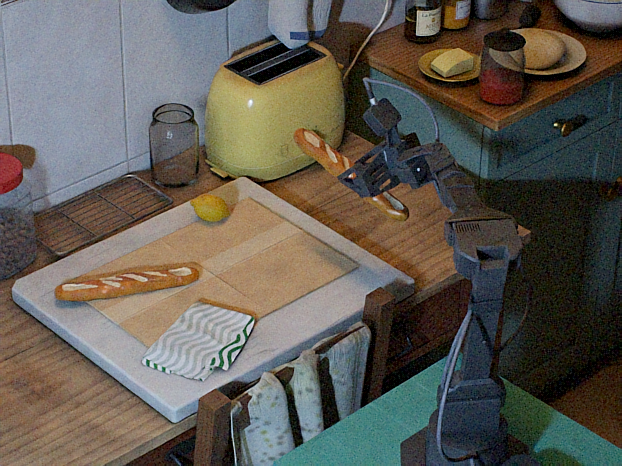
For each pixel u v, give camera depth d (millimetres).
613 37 3839
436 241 3333
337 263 3208
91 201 3431
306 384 2944
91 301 3104
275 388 2892
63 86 3306
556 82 3672
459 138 3644
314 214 3403
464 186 2791
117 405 2927
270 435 2928
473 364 2740
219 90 3441
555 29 3866
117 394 2951
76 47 3289
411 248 3313
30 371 2998
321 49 3528
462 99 3609
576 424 2976
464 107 3600
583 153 3835
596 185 3923
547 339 4066
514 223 2651
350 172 3000
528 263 3881
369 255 3238
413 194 3466
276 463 2887
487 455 2800
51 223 3367
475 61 3711
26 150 3309
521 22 3868
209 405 2819
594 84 3755
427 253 3300
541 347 4062
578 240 3982
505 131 3606
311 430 2982
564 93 3660
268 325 3061
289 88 3431
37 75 3253
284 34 3521
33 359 3025
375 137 3844
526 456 2824
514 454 2898
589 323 4148
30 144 3310
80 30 3278
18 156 3302
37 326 3102
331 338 3003
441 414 2600
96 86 3362
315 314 3089
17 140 3284
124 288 3104
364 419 2980
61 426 2882
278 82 3420
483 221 2644
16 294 3138
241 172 3473
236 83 3418
